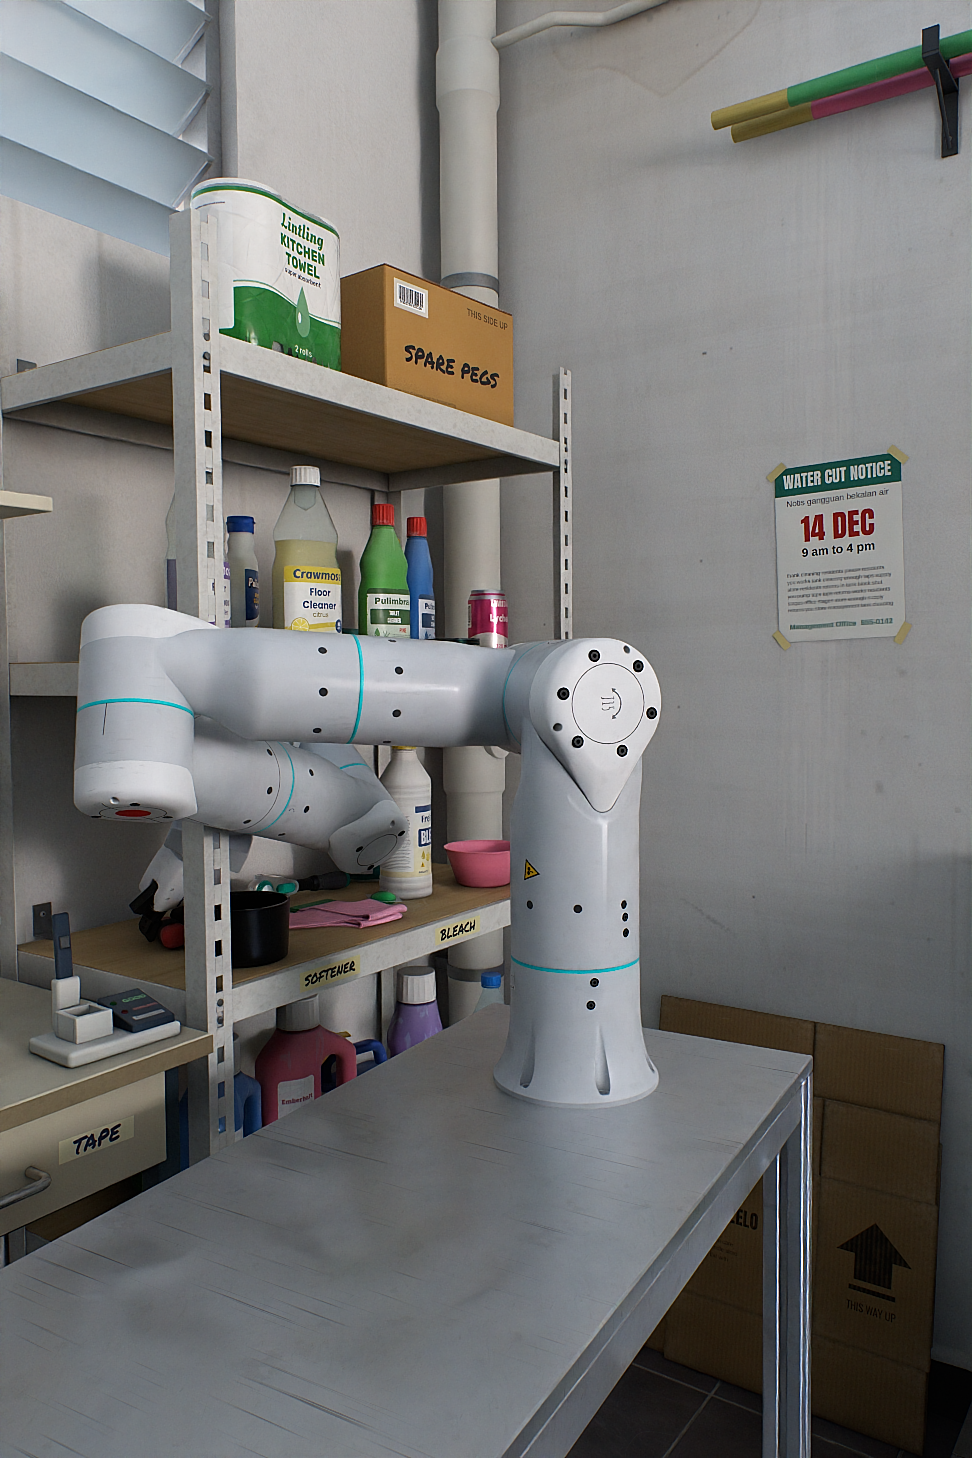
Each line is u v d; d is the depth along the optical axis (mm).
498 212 2191
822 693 1862
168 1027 1153
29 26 1520
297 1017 1534
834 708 1852
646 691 995
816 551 1856
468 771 2107
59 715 1514
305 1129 949
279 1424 578
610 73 2037
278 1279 715
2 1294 701
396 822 1275
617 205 2041
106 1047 1096
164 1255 746
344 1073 1595
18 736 1447
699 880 2006
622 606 2071
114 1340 652
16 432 1453
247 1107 1445
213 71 1760
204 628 998
